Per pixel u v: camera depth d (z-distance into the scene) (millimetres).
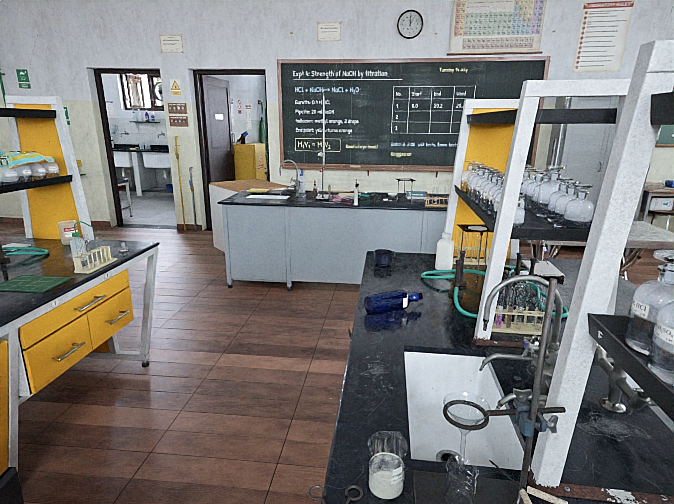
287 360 2809
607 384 1178
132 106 9247
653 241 2894
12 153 2108
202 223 6117
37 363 1700
